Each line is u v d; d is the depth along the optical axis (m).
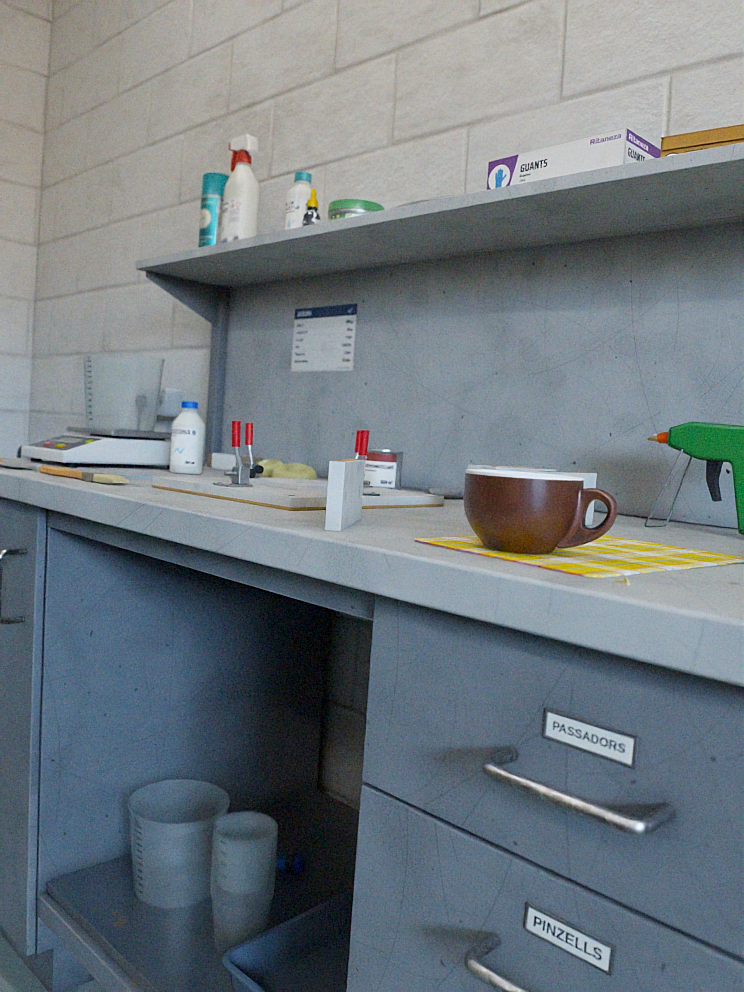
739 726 0.510
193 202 2.158
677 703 0.538
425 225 1.284
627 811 0.563
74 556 1.284
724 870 0.515
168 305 2.237
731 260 1.140
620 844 0.566
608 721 0.574
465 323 1.473
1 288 2.766
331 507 0.782
